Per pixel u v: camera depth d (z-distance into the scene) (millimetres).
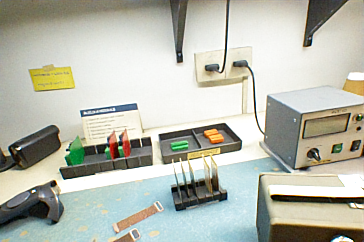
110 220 374
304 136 399
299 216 223
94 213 392
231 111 733
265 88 717
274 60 682
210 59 621
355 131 412
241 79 692
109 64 613
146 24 586
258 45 655
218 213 364
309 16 627
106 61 609
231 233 328
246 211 362
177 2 455
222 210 369
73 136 684
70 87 617
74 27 563
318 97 434
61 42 573
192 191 411
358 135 417
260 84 709
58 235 356
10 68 580
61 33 564
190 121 725
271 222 222
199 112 716
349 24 672
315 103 407
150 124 707
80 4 545
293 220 219
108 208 400
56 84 610
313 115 382
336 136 410
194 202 377
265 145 519
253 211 361
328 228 209
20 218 399
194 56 635
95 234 351
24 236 361
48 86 608
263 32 642
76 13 551
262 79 702
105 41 588
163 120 708
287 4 620
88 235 350
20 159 531
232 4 598
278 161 464
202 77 639
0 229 380
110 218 378
